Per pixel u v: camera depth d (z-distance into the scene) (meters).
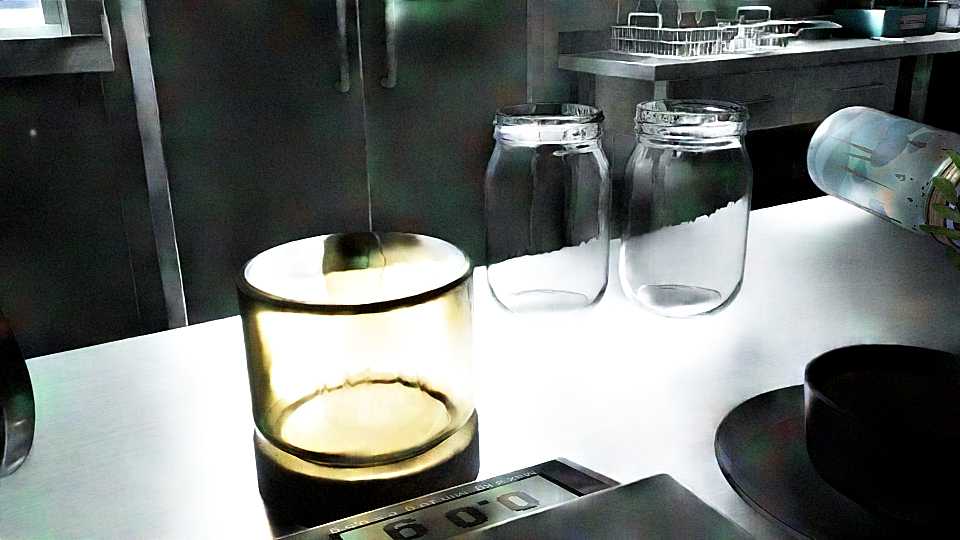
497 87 2.333
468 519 0.295
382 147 2.212
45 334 1.921
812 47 2.408
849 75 2.419
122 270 1.966
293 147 2.093
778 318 0.548
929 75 3.127
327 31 2.055
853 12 2.691
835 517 0.338
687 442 0.406
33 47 1.544
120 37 1.829
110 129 1.870
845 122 0.740
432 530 0.290
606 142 2.568
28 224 1.841
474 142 2.346
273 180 2.091
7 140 1.778
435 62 2.220
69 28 1.565
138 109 1.879
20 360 0.342
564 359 0.496
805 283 0.607
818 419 0.341
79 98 1.774
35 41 1.543
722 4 2.644
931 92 3.197
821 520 0.337
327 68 2.081
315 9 2.026
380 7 2.105
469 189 2.380
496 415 0.434
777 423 0.400
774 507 0.332
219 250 2.073
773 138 2.925
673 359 0.493
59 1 2.000
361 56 2.116
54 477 0.388
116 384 0.476
